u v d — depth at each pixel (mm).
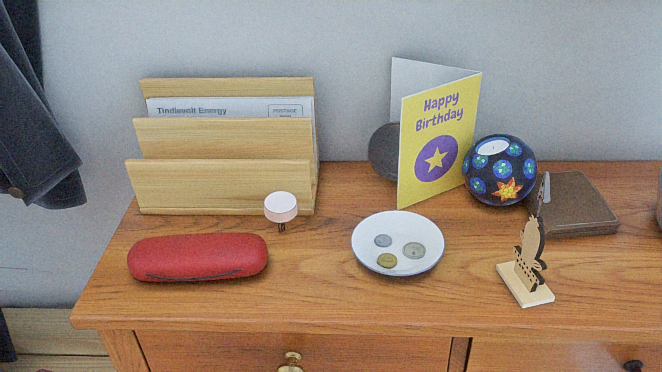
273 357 648
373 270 601
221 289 619
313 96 717
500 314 576
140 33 708
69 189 751
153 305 605
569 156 787
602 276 612
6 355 880
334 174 782
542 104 738
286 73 731
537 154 788
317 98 752
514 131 766
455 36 687
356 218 705
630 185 736
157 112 736
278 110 724
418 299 596
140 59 731
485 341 607
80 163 727
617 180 745
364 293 606
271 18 686
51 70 749
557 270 622
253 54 717
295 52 712
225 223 708
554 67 705
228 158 726
